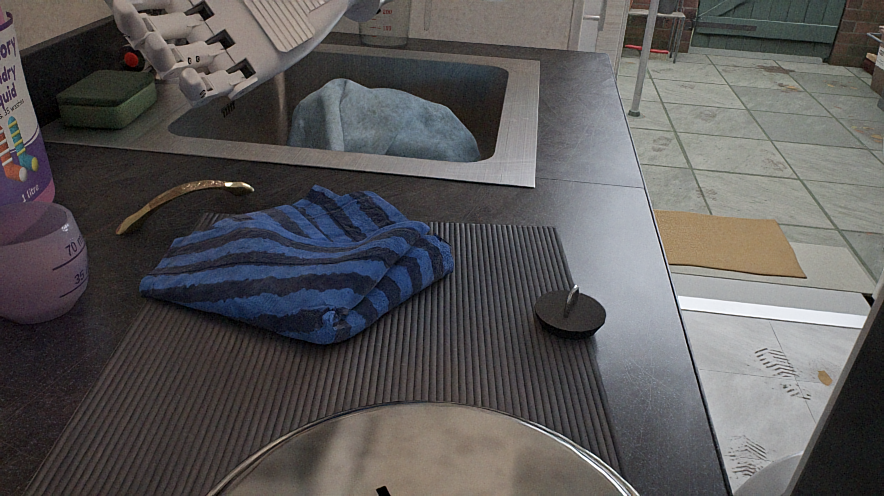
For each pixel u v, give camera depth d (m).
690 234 2.483
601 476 0.314
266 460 0.313
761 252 2.391
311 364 0.397
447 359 0.406
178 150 0.659
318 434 0.329
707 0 4.630
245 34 0.409
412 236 0.448
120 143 0.668
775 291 2.191
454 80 0.982
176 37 0.394
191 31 0.400
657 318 0.459
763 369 1.852
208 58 0.399
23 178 0.508
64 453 0.332
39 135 0.535
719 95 3.962
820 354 1.919
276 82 1.001
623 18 1.609
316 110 0.851
